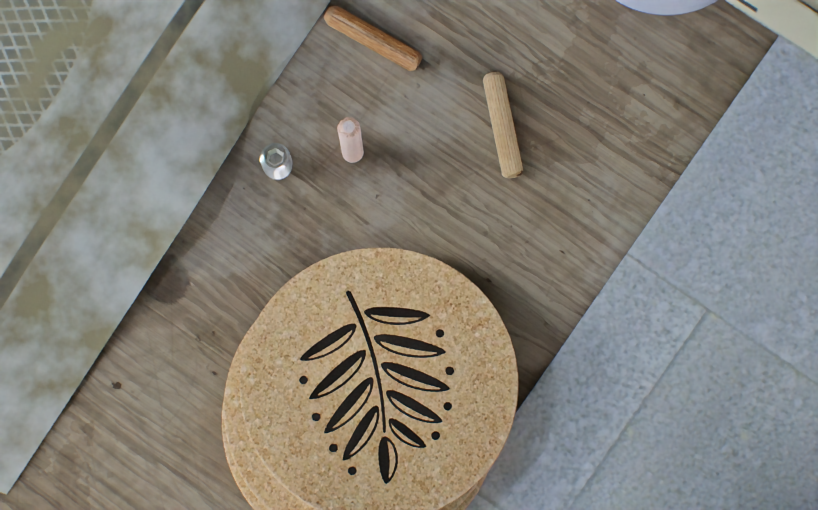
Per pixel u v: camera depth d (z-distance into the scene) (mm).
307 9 792
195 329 771
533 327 770
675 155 783
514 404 750
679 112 786
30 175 764
